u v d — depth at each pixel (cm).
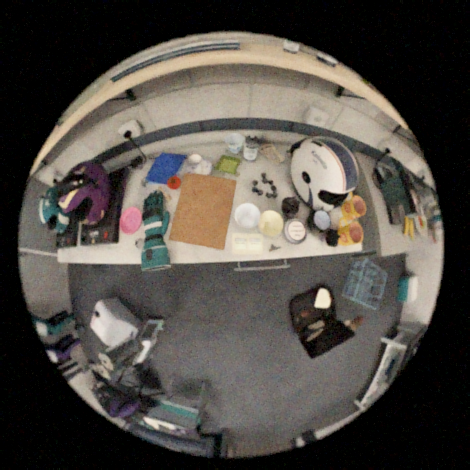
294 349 131.5
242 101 42.7
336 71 11.9
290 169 58.2
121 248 61.2
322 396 116.1
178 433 71.7
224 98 41.0
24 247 30.5
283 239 59.6
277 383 125.7
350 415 93.4
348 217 56.8
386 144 38.8
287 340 133.4
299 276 141.2
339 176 38.2
